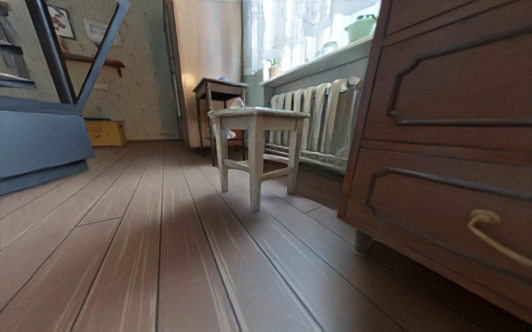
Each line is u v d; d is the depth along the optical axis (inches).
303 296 11.70
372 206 12.19
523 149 6.71
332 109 35.57
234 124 22.69
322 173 40.09
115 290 11.88
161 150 75.18
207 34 55.26
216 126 25.87
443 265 9.40
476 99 7.54
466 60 7.63
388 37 10.02
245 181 35.56
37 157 28.85
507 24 6.63
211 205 24.68
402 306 11.16
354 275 13.44
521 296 7.24
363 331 9.75
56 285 12.16
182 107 67.17
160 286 12.23
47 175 32.24
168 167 45.89
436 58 8.43
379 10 10.22
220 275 13.22
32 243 16.31
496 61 6.96
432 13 8.33
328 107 36.21
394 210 11.05
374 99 11.15
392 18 9.73
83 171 40.66
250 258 14.96
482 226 7.91
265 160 57.57
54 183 32.36
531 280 6.93
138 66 94.19
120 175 38.08
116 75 90.47
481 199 7.82
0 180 25.88
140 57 93.57
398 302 11.42
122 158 56.53
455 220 8.66
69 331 9.50
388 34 10.01
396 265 14.49
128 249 15.77
